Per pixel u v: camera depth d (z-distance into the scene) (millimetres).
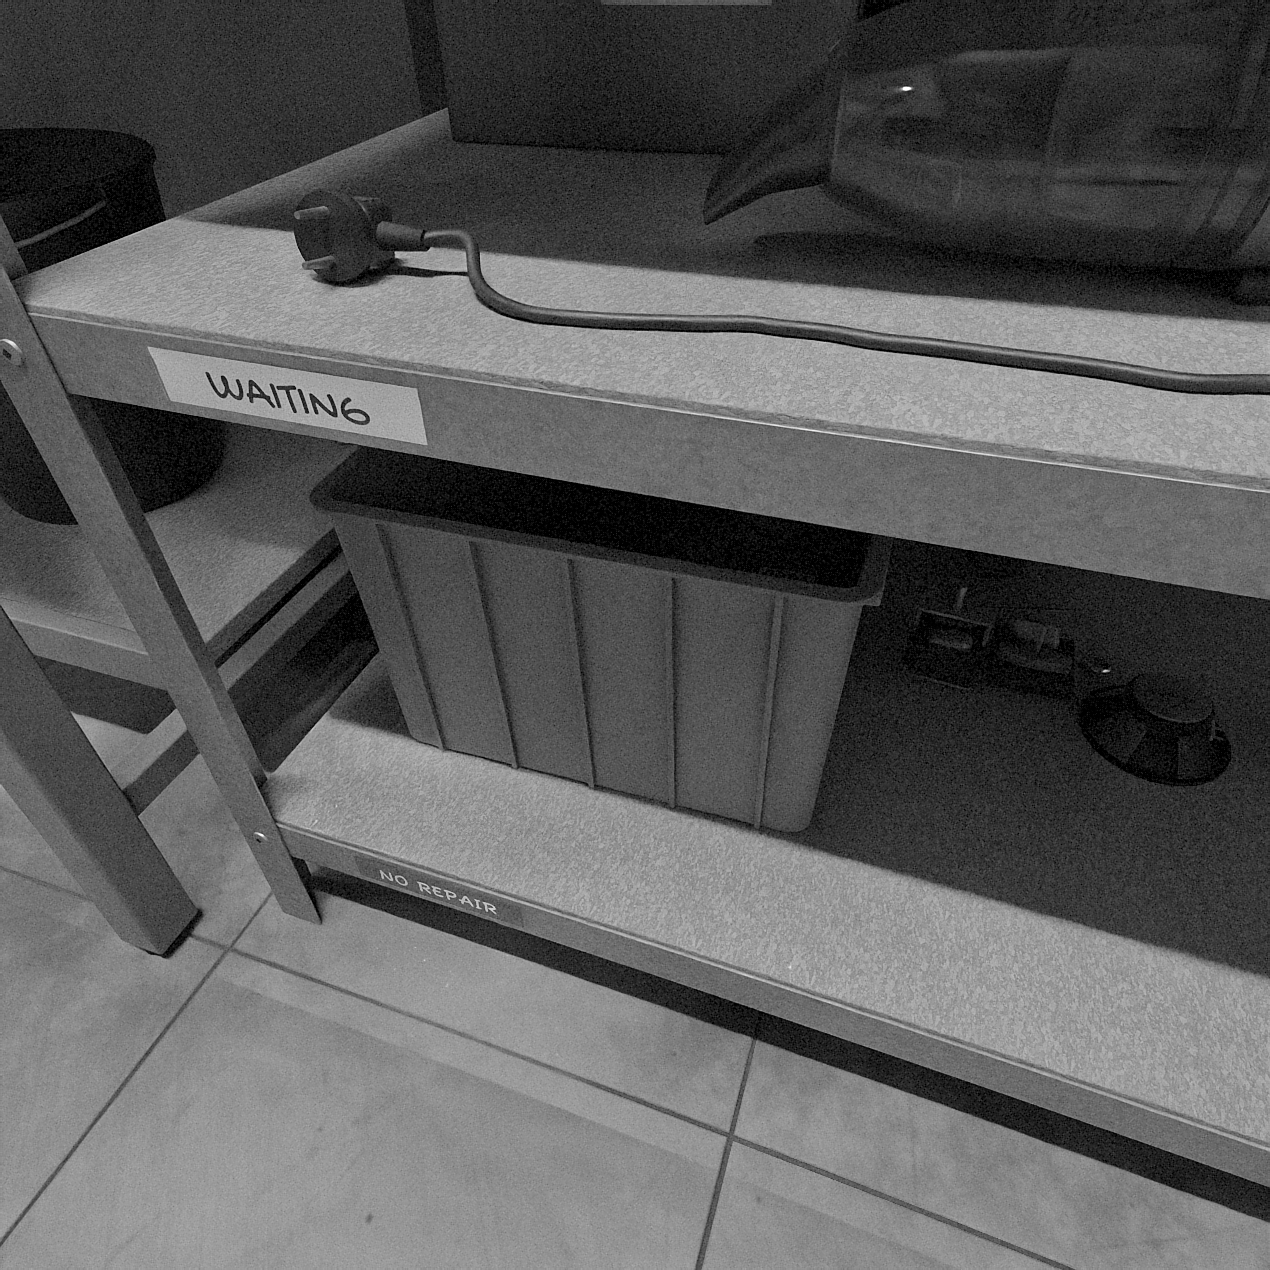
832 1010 514
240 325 357
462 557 513
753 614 470
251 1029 636
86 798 571
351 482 547
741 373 313
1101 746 644
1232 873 566
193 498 862
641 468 321
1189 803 608
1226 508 259
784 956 528
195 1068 617
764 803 577
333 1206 551
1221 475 256
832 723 519
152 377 379
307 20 855
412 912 704
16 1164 576
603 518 888
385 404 343
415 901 711
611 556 469
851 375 309
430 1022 638
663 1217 541
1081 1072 476
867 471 291
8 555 794
